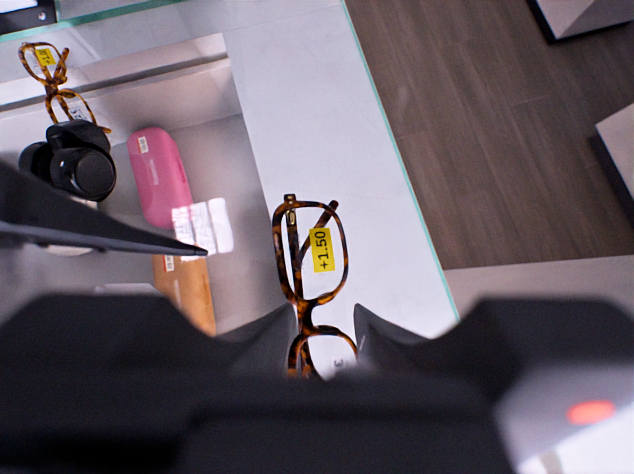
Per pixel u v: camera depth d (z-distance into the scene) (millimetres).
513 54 1383
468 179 1259
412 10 1426
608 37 1406
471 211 1232
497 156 1281
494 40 1397
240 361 64
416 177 1259
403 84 1346
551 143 1296
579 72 1367
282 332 118
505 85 1350
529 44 1395
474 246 1203
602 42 1401
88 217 66
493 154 1283
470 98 1335
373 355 97
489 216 1228
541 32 1408
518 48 1390
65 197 61
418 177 1259
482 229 1217
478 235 1212
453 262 1189
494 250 1200
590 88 1351
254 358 76
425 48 1385
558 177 1265
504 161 1277
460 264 1188
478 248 1201
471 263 1189
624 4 1225
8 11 303
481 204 1238
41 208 57
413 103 1328
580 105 1334
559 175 1267
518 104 1332
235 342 63
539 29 1412
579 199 1246
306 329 129
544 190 1253
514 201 1242
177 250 94
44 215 57
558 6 1283
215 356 52
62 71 265
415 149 1284
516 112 1324
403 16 1419
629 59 1384
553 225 1223
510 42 1396
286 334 129
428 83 1348
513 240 1209
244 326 91
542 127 1310
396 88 1342
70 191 221
